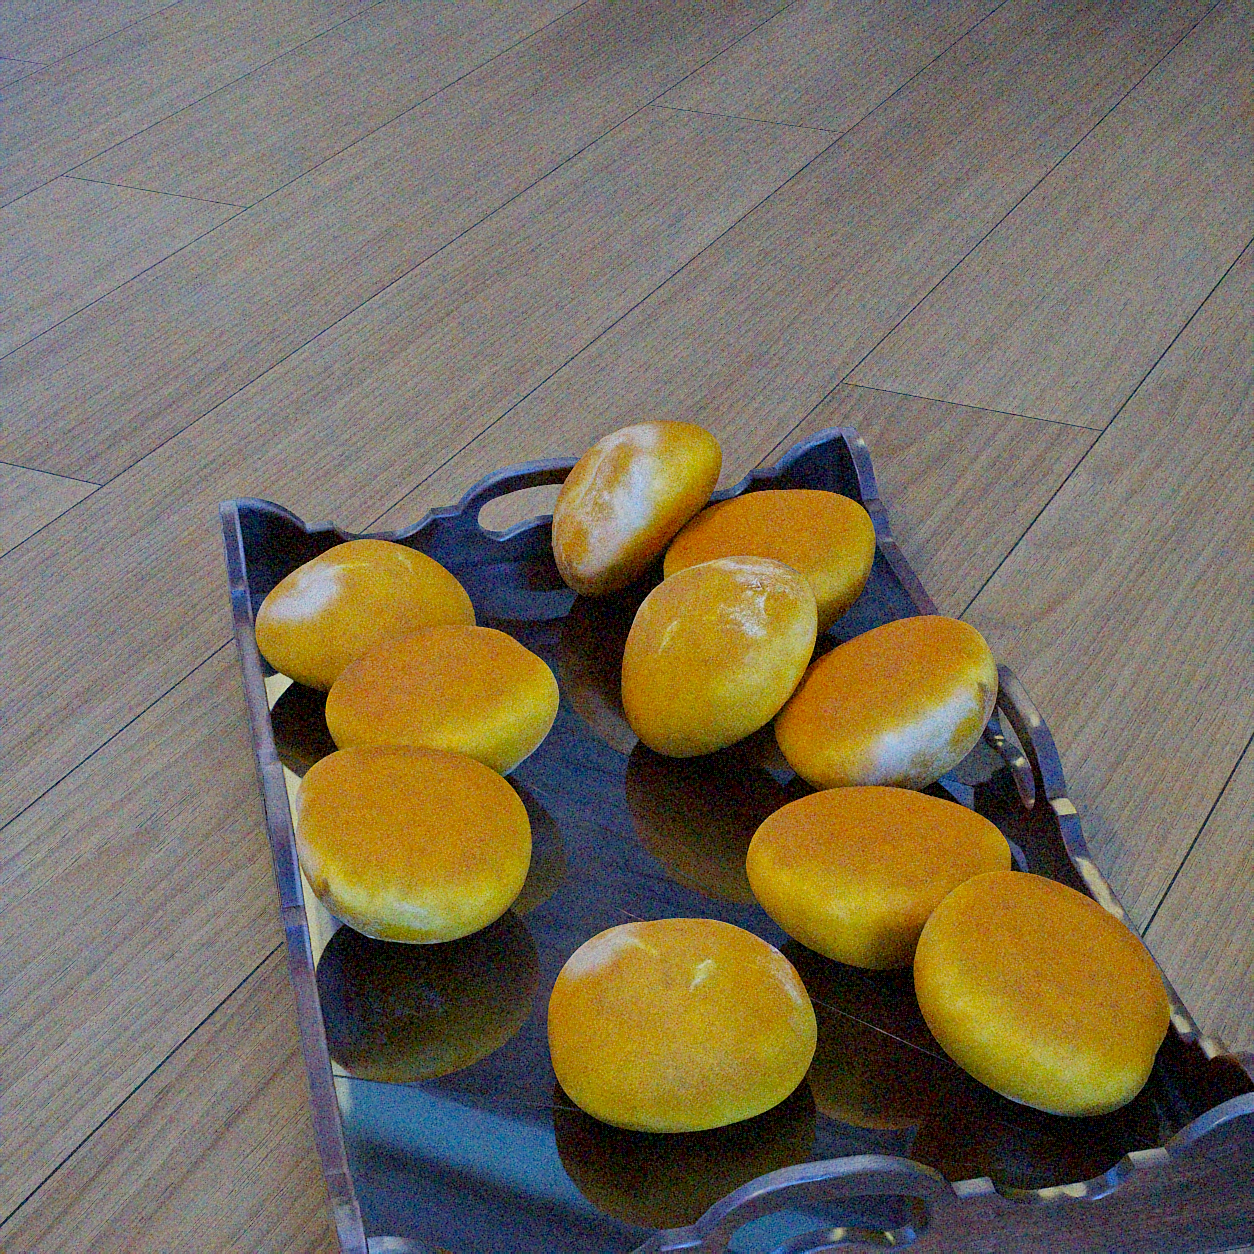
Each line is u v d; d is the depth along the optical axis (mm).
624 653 1185
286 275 1718
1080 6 2155
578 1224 934
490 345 1614
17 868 1154
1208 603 1321
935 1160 957
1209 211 1767
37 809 1193
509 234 1767
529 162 1883
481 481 1330
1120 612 1316
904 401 1530
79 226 1802
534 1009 1038
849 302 1654
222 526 1289
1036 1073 936
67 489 1465
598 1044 955
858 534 1244
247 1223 959
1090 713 1237
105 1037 1053
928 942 961
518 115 1968
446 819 1053
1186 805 1170
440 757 1088
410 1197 948
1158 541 1378
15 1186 979
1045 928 969
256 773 1208
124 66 2093
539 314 1652
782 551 1229
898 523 1403
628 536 1255
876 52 2070
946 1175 950
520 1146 970
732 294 1671
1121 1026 947
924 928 973
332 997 1048
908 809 1046
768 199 1808
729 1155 962
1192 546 1372
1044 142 1888
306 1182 977
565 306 1662
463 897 1035
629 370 1577
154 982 1082
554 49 2099
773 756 1188
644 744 1200
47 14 2216
